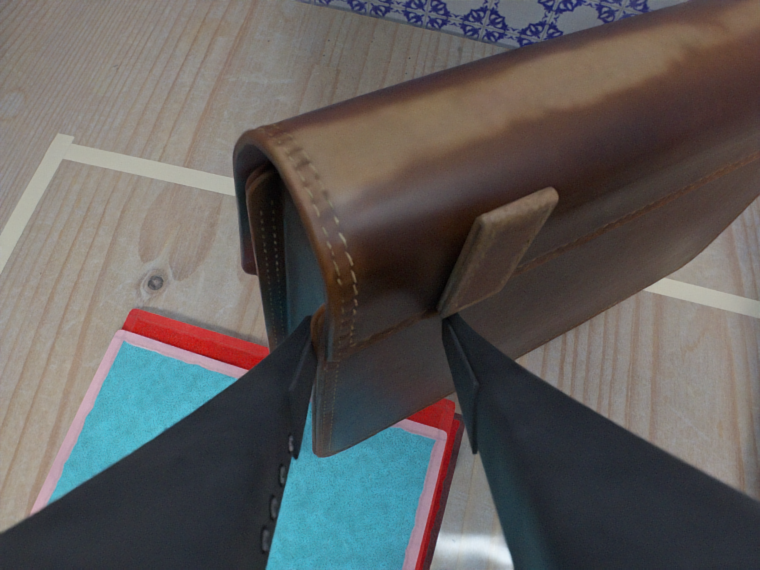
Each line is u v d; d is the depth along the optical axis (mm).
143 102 422
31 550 65
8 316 345
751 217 426
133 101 422
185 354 339
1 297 349
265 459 94
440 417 338
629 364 367
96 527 70
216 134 415
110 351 336
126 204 385
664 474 78
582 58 152
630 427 349
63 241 369
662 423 352
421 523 311
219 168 403
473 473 330
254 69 444
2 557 64
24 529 70
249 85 437
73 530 69
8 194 380
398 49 466
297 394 123
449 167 131
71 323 347
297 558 298
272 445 100
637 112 149
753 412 359
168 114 419
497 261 139
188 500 76
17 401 324
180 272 367
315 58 454
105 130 409
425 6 459
